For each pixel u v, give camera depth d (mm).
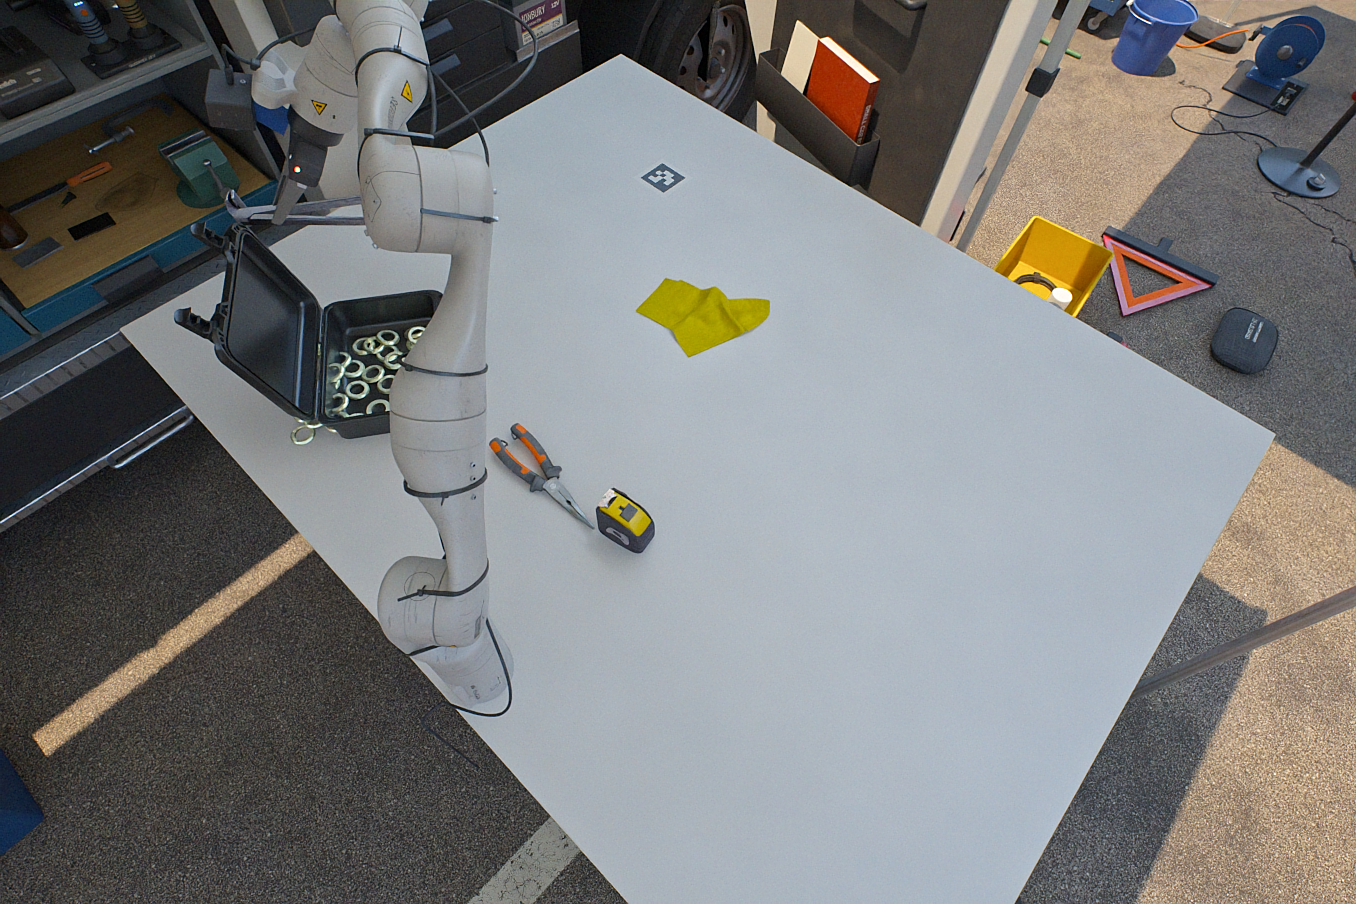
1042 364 1389
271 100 812
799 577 1140
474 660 882
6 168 1784
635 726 1014
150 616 1920
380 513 1170
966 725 1032
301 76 829
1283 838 1745
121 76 1447
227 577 1984
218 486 2129
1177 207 2966
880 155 1881
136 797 1695
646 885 914
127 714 1790
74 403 1662
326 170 1714
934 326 1430
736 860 932
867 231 1567
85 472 1797
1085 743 1025
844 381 1349
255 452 1220
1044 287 2689
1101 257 2551
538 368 1337
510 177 1614
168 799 1696
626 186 1614
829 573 1146
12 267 1615
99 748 1747
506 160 1645
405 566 782
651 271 1479
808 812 965
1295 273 2787
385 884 1624
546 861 1660
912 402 1329
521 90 2325
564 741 1000
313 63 815
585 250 1503
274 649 1887
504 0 2157
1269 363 2541
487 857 1659
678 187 1619
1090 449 1290
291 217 969
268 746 1764
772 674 1059
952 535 1190
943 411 1321
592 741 1001
